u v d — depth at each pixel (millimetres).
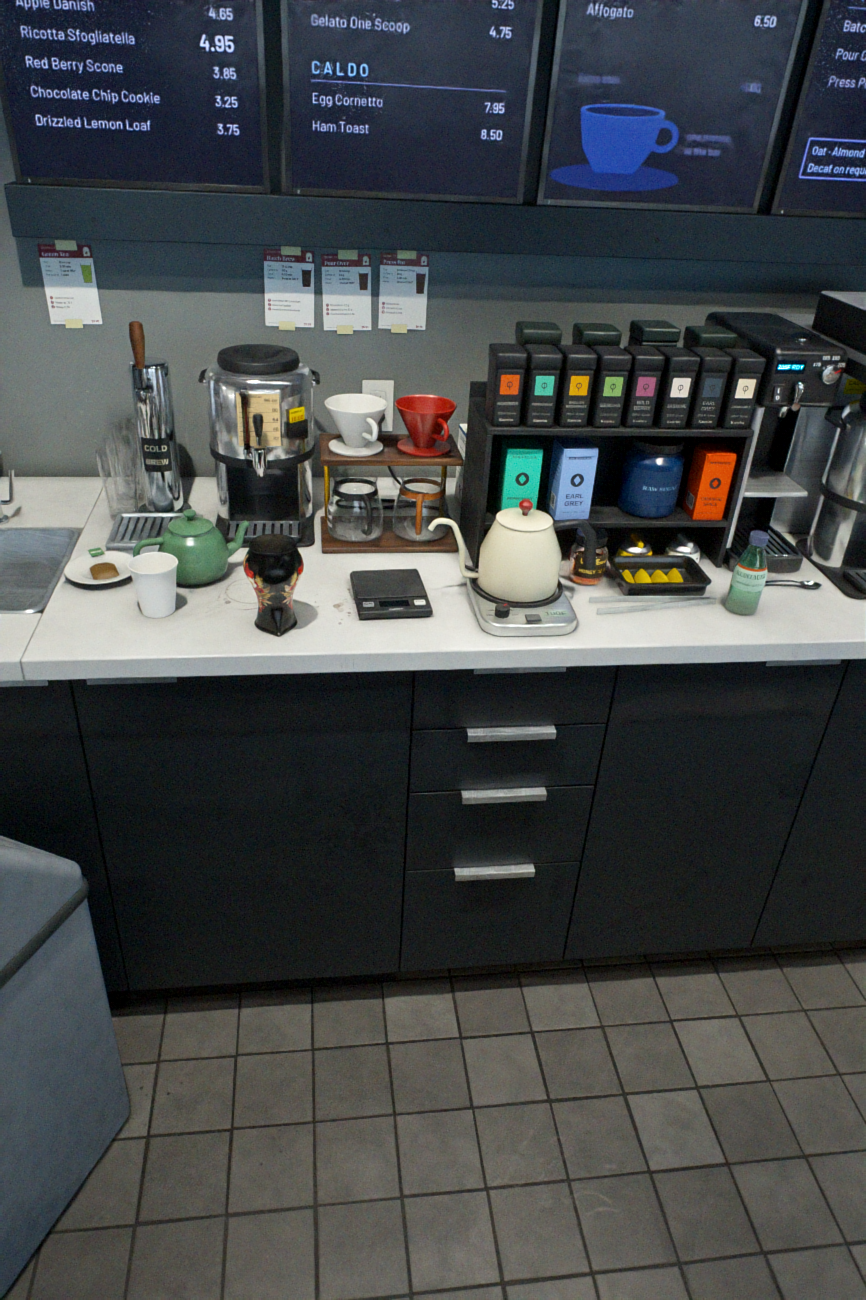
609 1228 1610
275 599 1468
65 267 1819
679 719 1662
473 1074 1852
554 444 1692
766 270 1994
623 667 1584
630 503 1738
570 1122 1775
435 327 1971
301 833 1694
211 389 1714
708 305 2019
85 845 1647
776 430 1862
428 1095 1808
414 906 1835
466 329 1982
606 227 1813
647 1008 2007
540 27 1616
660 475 1690
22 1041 1356
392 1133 1739
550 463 1842
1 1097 1339
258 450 1684
